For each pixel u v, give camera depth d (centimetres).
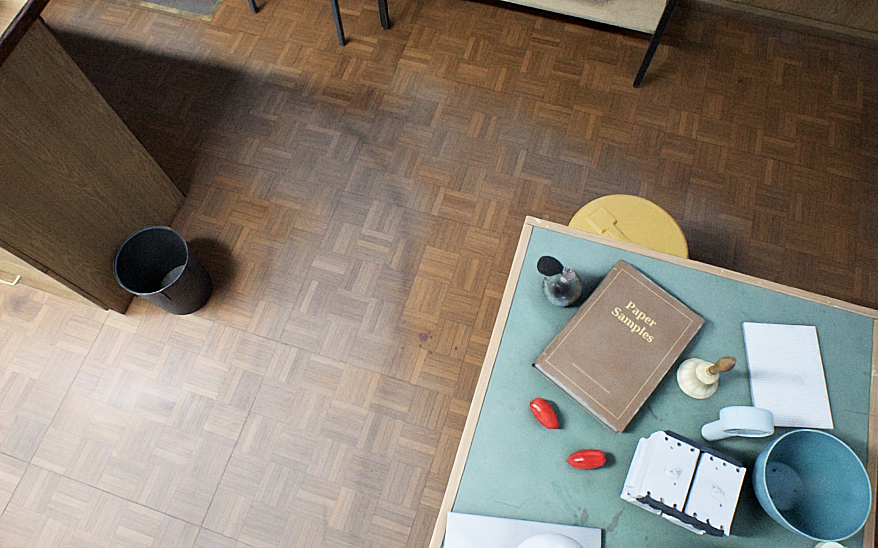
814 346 116.8
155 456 186.8
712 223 212.7
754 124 228.3
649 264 125.2
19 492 183.5
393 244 212.4
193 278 189.9
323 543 176.3
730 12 246.2
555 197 218.1
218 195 221.7
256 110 235.9
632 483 102.7
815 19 238.5
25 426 191.1
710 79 236.8
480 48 245.1
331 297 205.4
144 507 181.1
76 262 175.2
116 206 185.4
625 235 167.8
